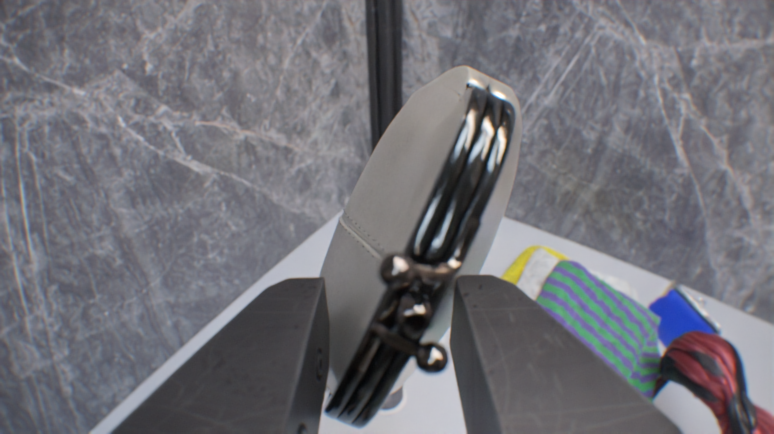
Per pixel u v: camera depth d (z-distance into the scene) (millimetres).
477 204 68
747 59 263
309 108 474
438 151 84
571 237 547
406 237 82
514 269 462
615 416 52
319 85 473
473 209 68
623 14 333
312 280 98
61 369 269
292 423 59
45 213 230
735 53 270
